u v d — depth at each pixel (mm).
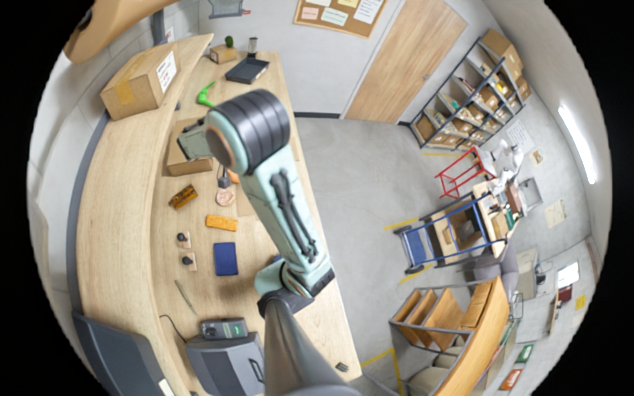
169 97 292
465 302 1654
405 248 1784
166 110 276
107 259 129
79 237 103
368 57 1554
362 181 2013
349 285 1466
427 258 1803
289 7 934
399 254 1733
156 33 321
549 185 1522
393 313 1425
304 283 288
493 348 481
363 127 2463
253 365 318
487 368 486
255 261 572
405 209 2017
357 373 449
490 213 1146
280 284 402
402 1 905
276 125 139
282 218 181
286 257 256
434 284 1673
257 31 1070
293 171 179
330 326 530
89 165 157
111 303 100
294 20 1051
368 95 2091
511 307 1198
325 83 1801
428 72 1794
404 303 1470
